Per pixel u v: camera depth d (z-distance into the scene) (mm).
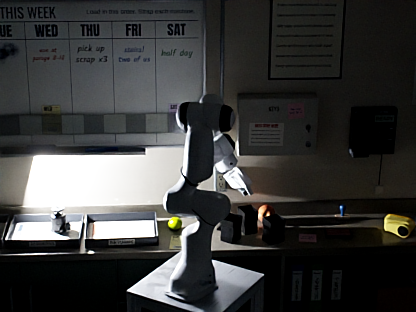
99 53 3915
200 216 3440
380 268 4276
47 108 3985
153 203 4183
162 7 3861
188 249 3504
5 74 3922
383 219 4206
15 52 3891
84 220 4175
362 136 4059
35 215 4126
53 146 4009
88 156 4091
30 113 3991
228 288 3562
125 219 4160
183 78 3977
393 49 4001
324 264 4029
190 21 3889
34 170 4099
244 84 4017
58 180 4124
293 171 4178
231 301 3472
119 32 3888
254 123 3995
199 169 3398
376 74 4037
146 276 3646
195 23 3894
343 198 4242
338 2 3905
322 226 4134
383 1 3923
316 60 3991
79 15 3851
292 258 4090
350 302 4302
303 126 4014
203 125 3409
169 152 4108
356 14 3936
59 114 3997
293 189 4210
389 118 4069
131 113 4019
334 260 4075
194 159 3391
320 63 3997
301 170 4179
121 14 3861
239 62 3980
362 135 4057
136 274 3936
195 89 3998
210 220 3438
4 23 3844
